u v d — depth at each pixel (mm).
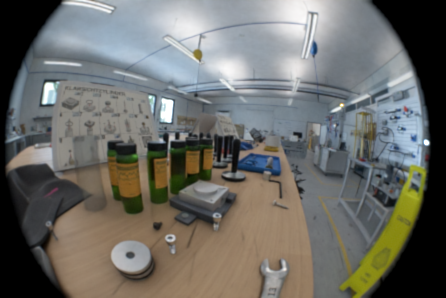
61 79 1780
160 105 6800
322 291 287
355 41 1084
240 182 318
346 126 4297
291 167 3849
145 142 491
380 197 494
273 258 98
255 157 636
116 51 2765
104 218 120
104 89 363
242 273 83
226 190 213
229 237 136
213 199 181
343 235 777
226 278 78
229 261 99
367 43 802
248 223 163
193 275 79
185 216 160
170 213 173
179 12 1756
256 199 234
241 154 711
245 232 145
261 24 2046
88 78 2891
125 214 145
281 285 59
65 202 100
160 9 1543
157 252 98
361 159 1014
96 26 1224
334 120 2901
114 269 57
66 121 211
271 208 201
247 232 145
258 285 67
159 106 6749
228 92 8618
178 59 4148
